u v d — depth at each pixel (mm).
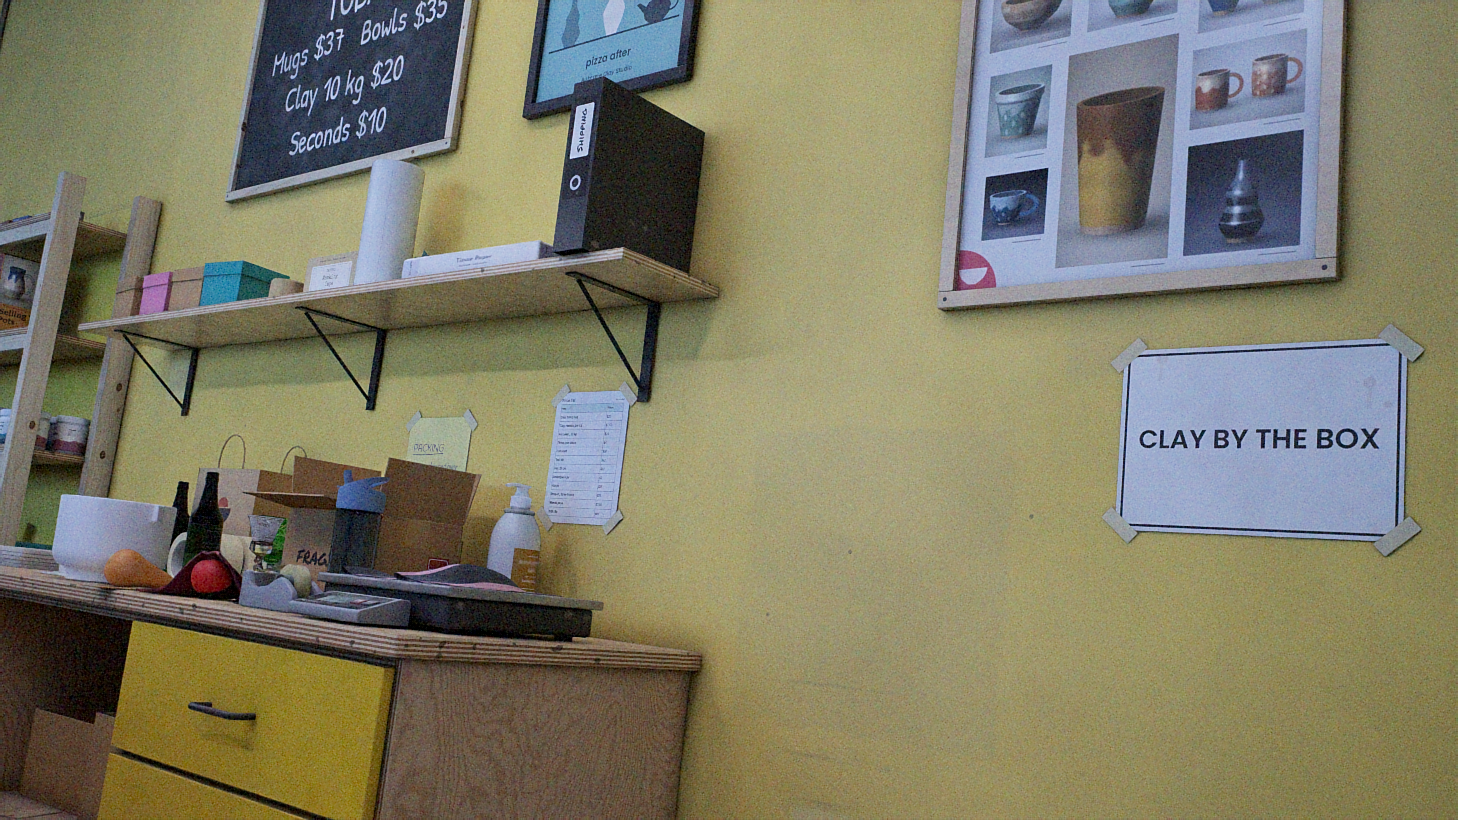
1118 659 1597
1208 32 1671
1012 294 1769
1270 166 1584
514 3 2688
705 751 1983
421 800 1613
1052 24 1825
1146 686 1568
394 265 2563
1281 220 1563
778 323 2056
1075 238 1736
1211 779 1499
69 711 2562
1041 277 1758
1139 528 1609
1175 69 1691
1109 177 1721
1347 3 1569
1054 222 1761
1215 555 1545
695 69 2295
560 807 1800
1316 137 1555
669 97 2325
